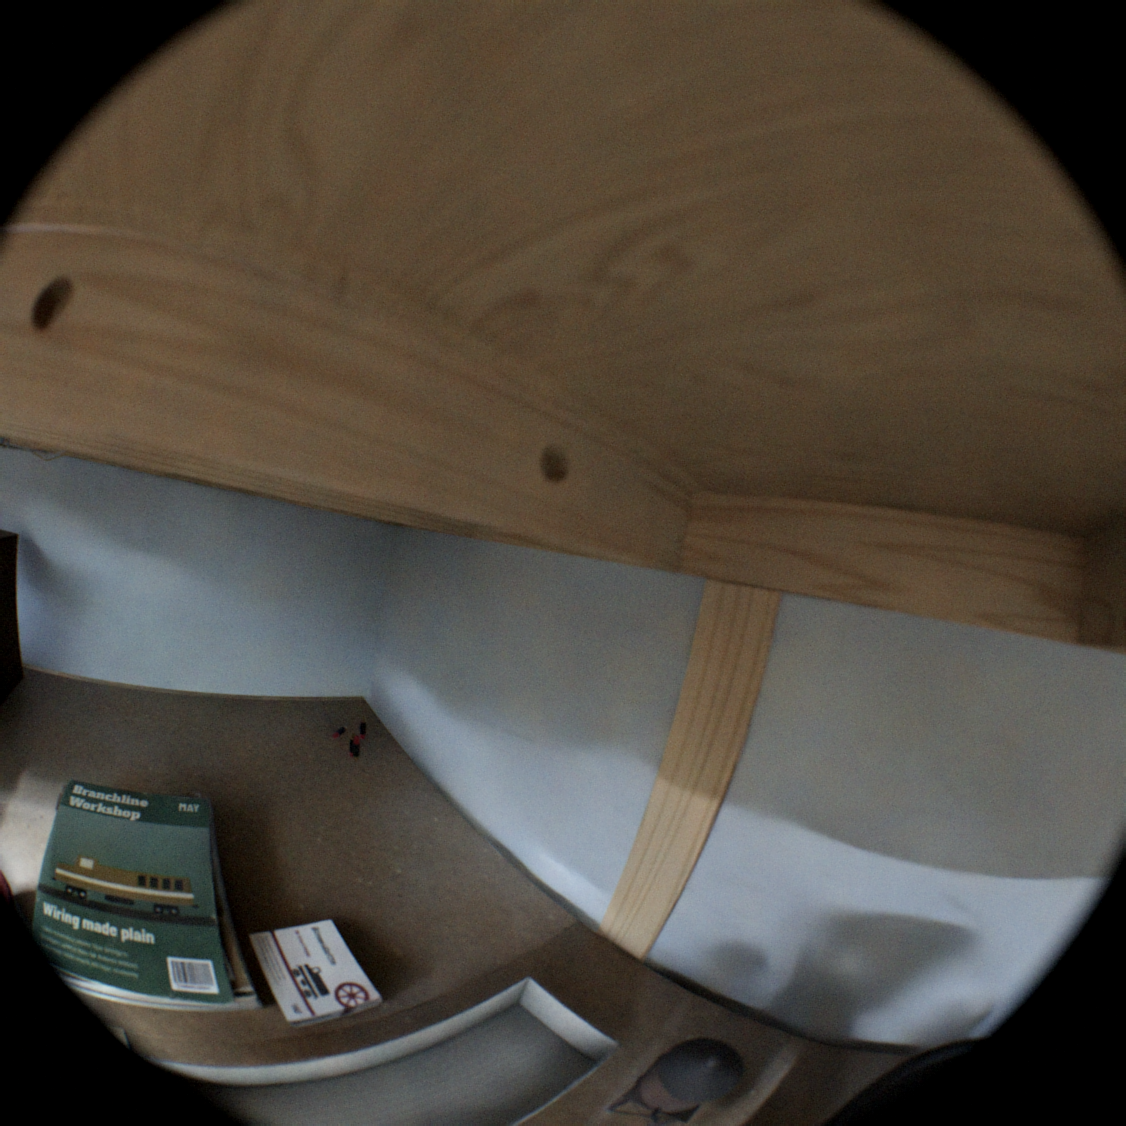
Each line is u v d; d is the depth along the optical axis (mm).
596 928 324
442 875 358
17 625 187
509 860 439
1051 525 101
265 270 90
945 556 174
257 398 102
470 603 574
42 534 262
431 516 510
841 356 94
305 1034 91
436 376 150
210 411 90
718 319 100
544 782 420
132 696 396
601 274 93
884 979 103
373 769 545
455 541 630
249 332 93
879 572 209
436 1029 129
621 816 341
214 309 81
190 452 94
